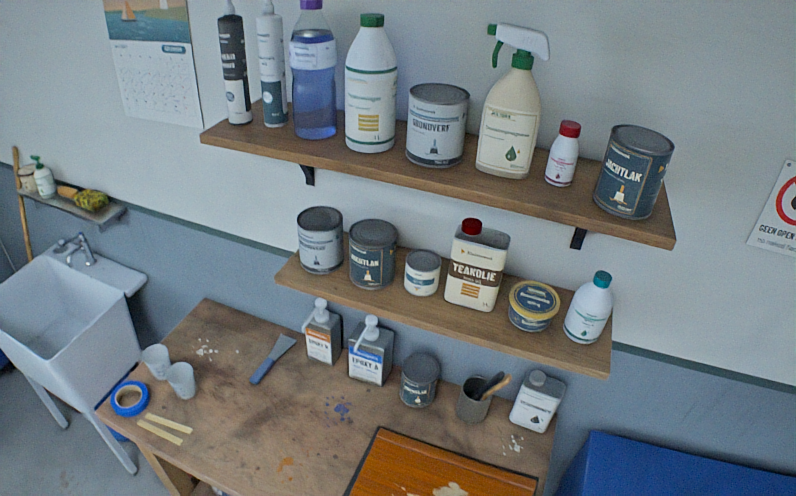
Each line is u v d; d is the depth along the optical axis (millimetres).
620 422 1194
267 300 1490
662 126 769
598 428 1239
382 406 1291
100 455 1928
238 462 1134
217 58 1063
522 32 655
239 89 897
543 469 1124
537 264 1033
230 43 840
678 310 947
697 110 727
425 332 1289
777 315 848
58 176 1629
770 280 819
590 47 751
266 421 1240
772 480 1002
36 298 1788
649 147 641
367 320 1243
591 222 692
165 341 1454
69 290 1835
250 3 953
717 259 850
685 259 880
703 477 1041
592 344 898
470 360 1282
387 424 1244
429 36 854
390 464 1130
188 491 1586
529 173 799
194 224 1430
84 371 1508
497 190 749
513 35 663
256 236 1345
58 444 1945
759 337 892
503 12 778
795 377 899
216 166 1257
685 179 799
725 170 757
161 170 1359
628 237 680
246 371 1376
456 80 882
